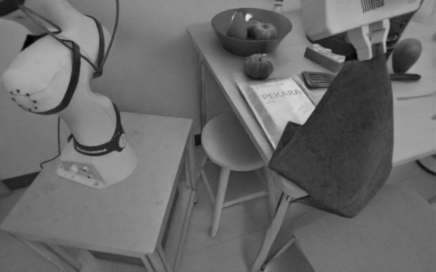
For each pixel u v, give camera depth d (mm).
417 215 741
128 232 597
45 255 718
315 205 520
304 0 320
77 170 659
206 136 950
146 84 1123
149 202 652
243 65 755
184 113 1315
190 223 1177
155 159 751
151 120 870
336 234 698
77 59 450
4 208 1220
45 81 403
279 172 467
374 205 762
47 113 441
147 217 623
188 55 1091
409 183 1343
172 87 1179
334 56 731
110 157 642
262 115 572
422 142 542
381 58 354
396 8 349
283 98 599
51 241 615
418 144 537
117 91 1100
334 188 438
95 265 909
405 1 356
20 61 401
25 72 391
